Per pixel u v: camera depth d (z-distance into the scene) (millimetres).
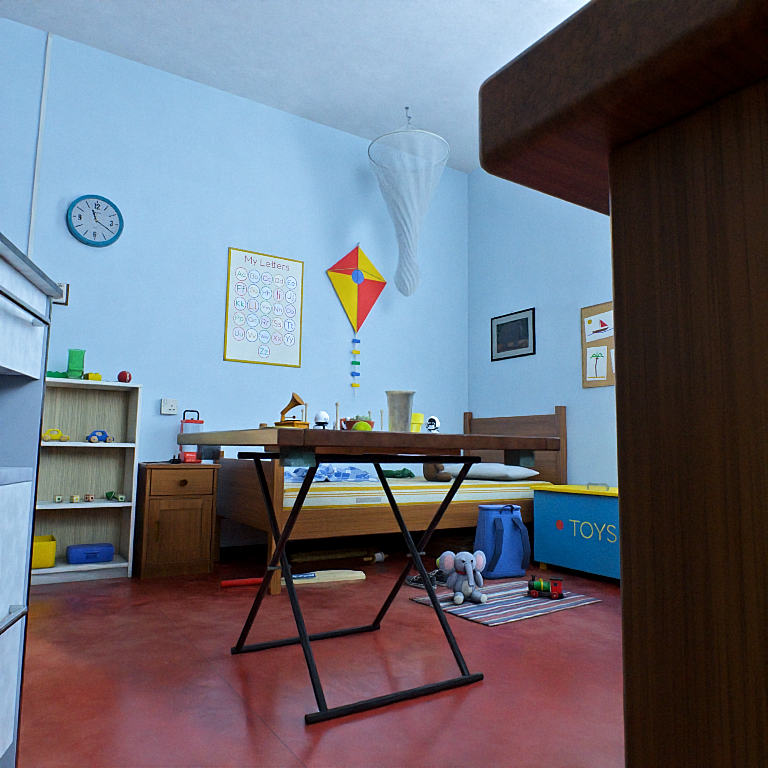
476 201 4573
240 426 3519
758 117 124
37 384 878
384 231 4208
